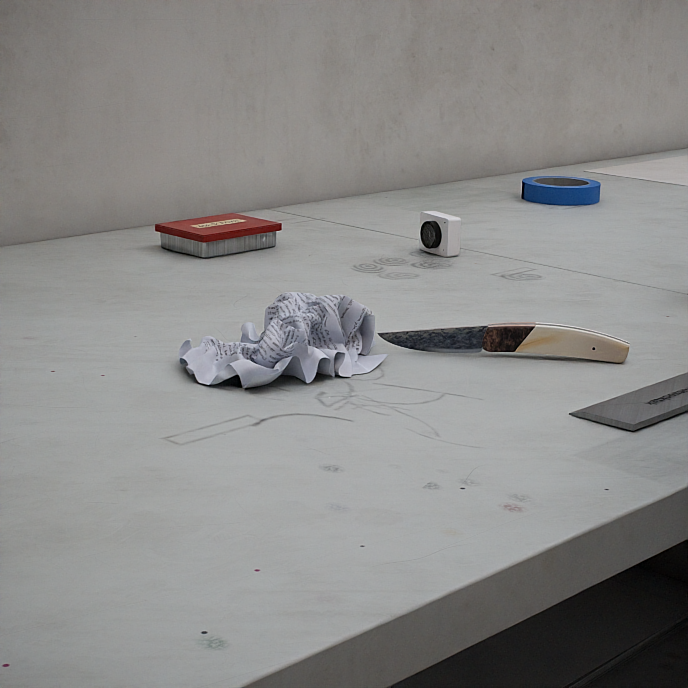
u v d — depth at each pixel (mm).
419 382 1112
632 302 1390
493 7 2108
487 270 1518
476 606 766
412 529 826
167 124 1721
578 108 2310
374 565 776
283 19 1819
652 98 2458
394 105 1999
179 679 649
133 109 1680
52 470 907
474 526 832
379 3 1937
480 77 2119
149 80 1688
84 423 998
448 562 782
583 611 1371
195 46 1727
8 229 1591
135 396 1062
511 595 788
